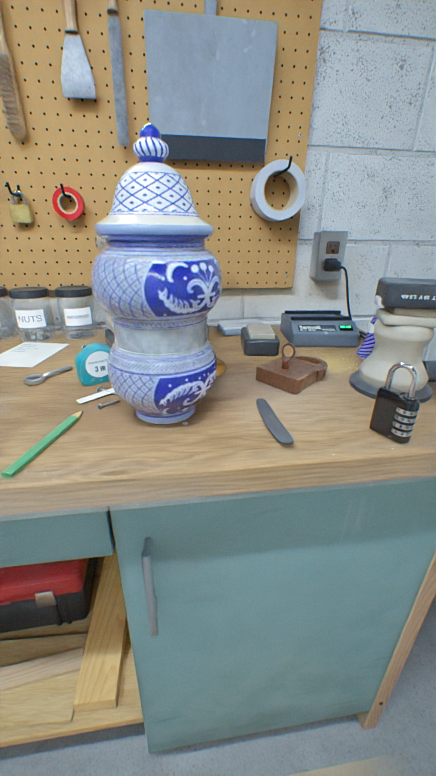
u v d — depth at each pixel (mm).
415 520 529
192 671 620
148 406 406
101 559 1067
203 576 515
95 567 1028
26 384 556
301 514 488
